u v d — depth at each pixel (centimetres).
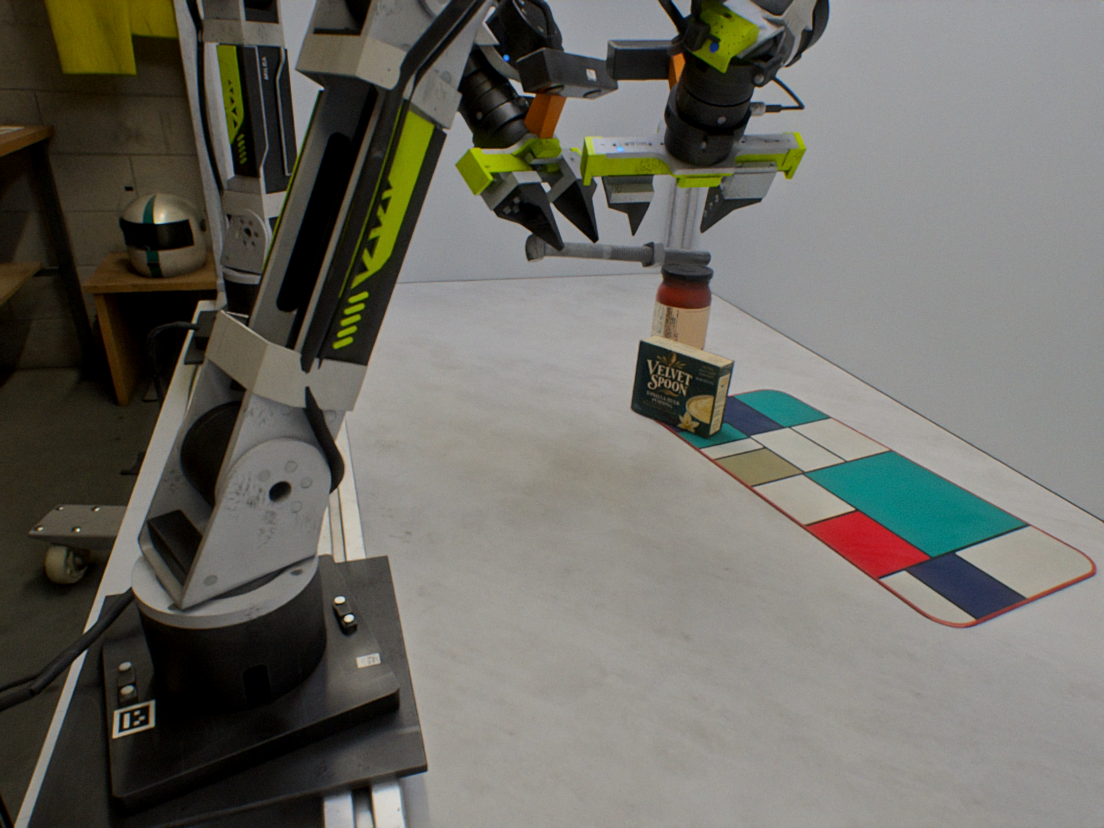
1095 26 68.6
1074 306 72.6
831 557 64.5
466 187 130.0
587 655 52.6
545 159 68.8
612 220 140.7
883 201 95.0
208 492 36.5
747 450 81.3
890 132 92.9
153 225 246.9
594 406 90.3
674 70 60.9
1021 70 75.7
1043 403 76.6
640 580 60.4
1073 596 61.3
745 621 56.6
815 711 49.0
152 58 255.9
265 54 80.3
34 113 253.1
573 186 71.5
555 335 112.7
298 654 40.4
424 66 33.0
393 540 63.8
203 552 35.4
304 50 35.9
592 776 43.8
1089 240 70.7
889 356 96.4
